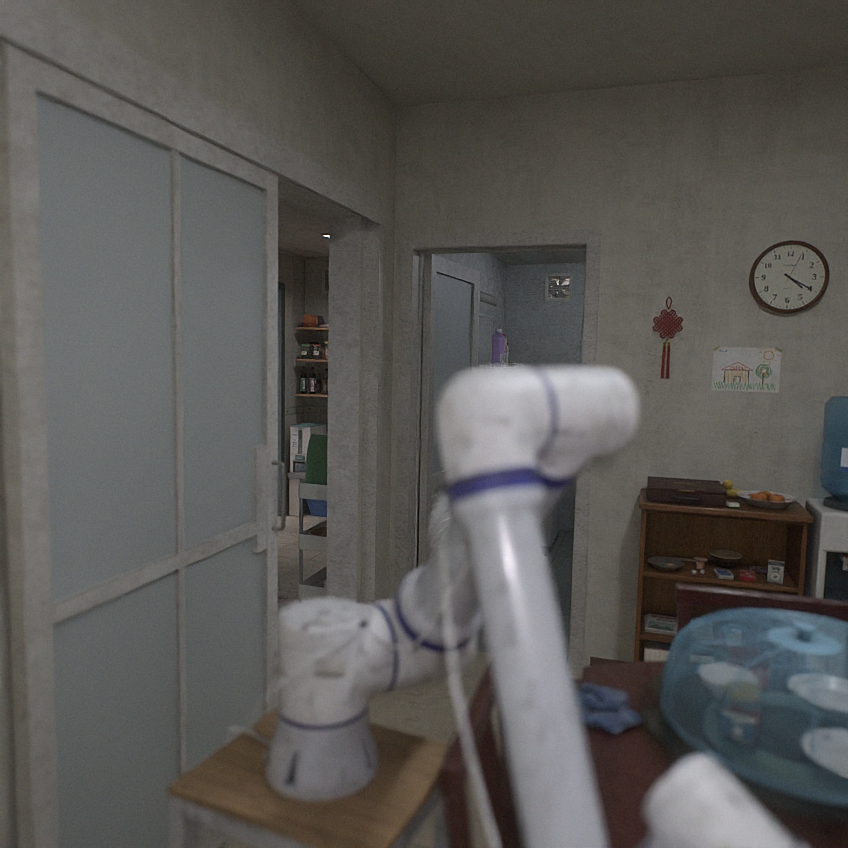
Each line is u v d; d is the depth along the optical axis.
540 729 0.744
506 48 2.751
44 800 1.488
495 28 2.585
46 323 1.455
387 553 3.604
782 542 3.047
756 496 2.851
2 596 1.441
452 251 3.495
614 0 2.364
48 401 1.469
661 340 3.147
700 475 3.145
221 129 1.943
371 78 3.079
